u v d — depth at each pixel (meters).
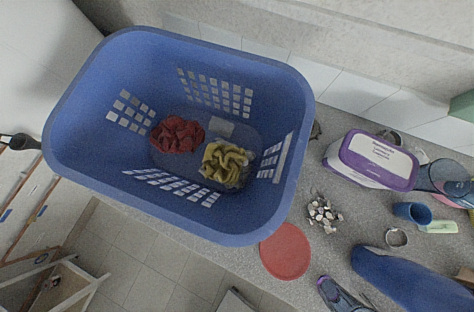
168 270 1.232
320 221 0.451
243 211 0.318
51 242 1.133
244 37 0.442
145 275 1.229
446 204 0.448
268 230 0.234
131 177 0.329
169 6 0.462
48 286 1.064
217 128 0.483
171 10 0.472
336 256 0.428
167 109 0.545
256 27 0.408
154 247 1.276
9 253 0.882
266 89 0.361
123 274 1.237
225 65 0.343
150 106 0.486
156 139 0.507
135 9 0.530
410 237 0.432
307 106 0.280
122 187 0.268
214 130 0.493
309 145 0.507
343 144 0.384
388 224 0.442
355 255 0.407
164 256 1.257
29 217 0.916
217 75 0.378
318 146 0.505
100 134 0.373
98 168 0.314
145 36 0.349
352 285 0.410
